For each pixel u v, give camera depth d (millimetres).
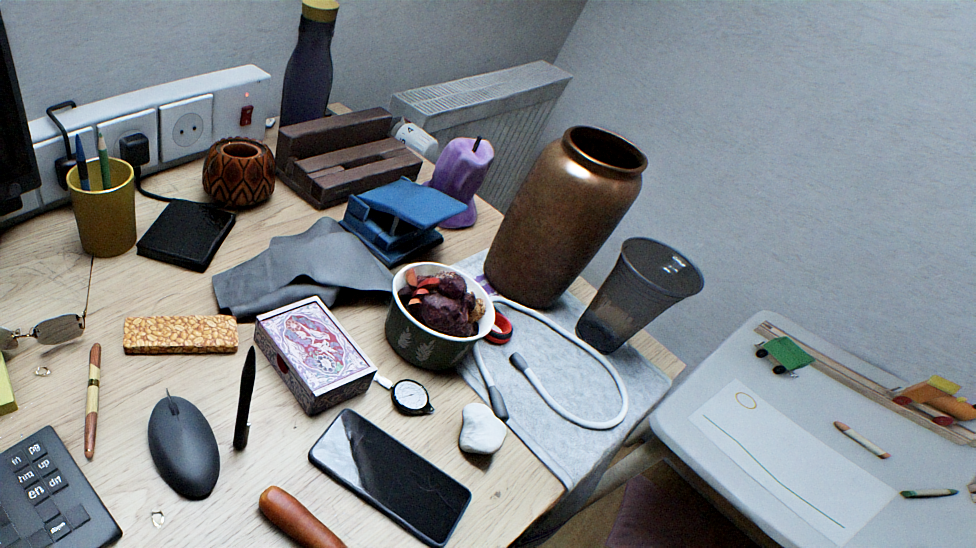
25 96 580
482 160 593
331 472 470
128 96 614
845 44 824
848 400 891
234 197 633
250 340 551
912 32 776
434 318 492
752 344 958
